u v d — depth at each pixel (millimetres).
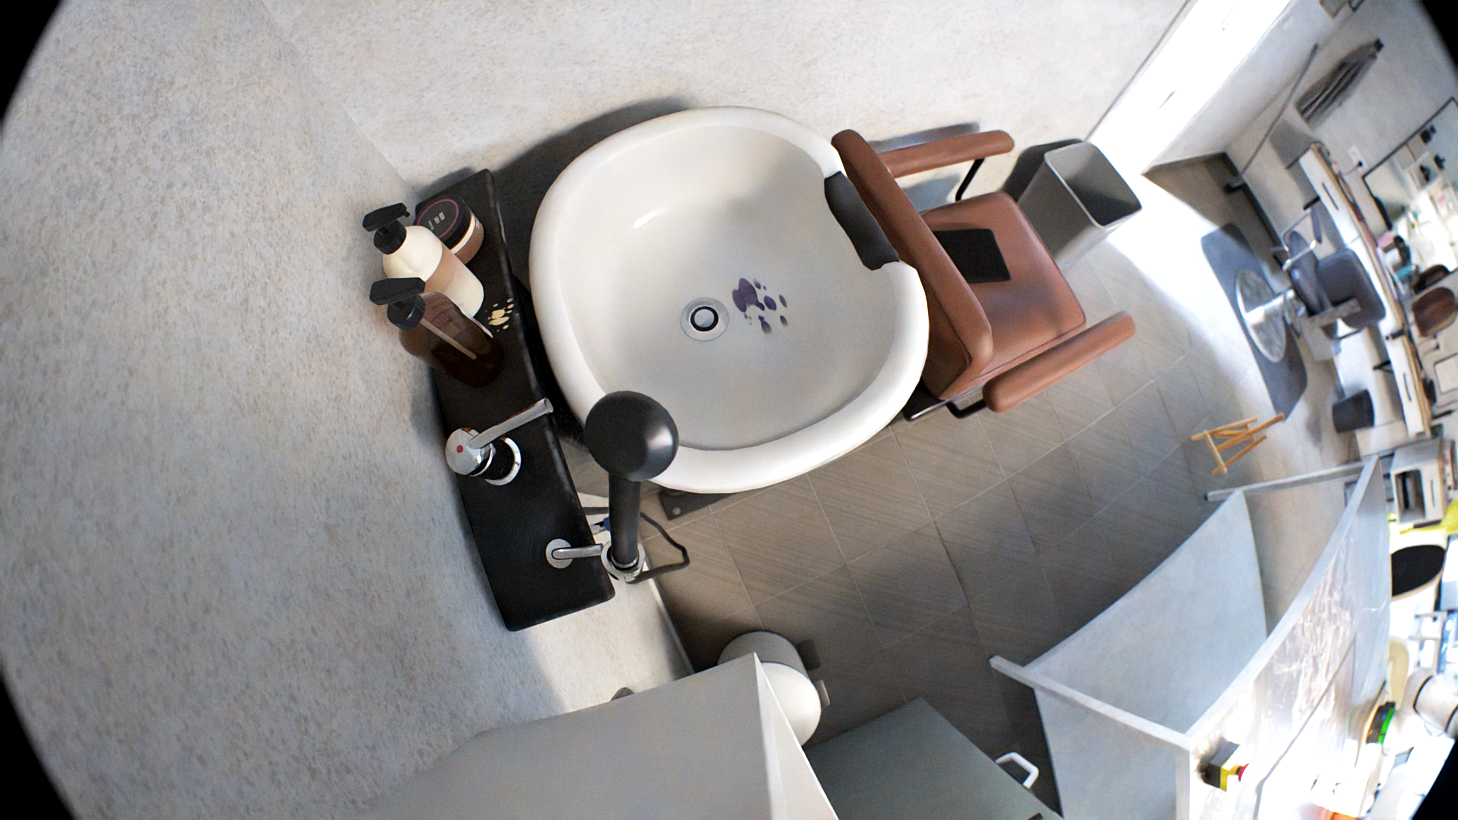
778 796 148
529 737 286
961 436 1450
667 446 326
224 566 159
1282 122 1284
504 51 488
